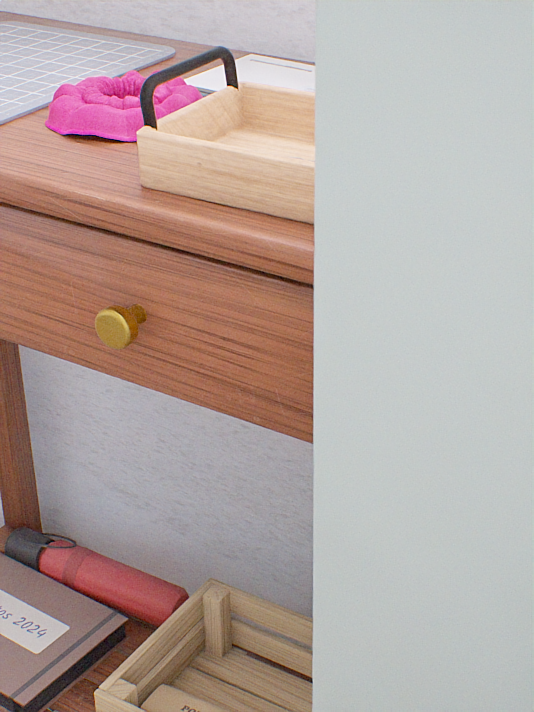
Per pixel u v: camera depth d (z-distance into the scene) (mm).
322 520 593
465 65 450
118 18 1186
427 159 476
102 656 1341
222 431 1353
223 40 1130
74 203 809
